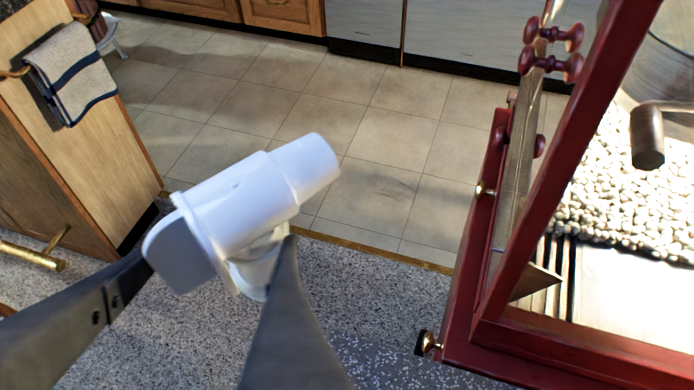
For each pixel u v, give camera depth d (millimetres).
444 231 1695
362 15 2142
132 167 1550
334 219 1740
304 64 2354
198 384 1372
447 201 1781
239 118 2107
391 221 1728
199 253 167
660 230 617
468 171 1875
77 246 1622
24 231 1688
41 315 107
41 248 1687
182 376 1387
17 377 92
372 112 2113
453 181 1844
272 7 2265
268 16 2319
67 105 1134
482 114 2088
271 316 107
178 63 2386
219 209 149
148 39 2533
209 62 2384
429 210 1756
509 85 2214
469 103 2137
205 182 156
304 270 1607
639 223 618
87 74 1177
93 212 1428
